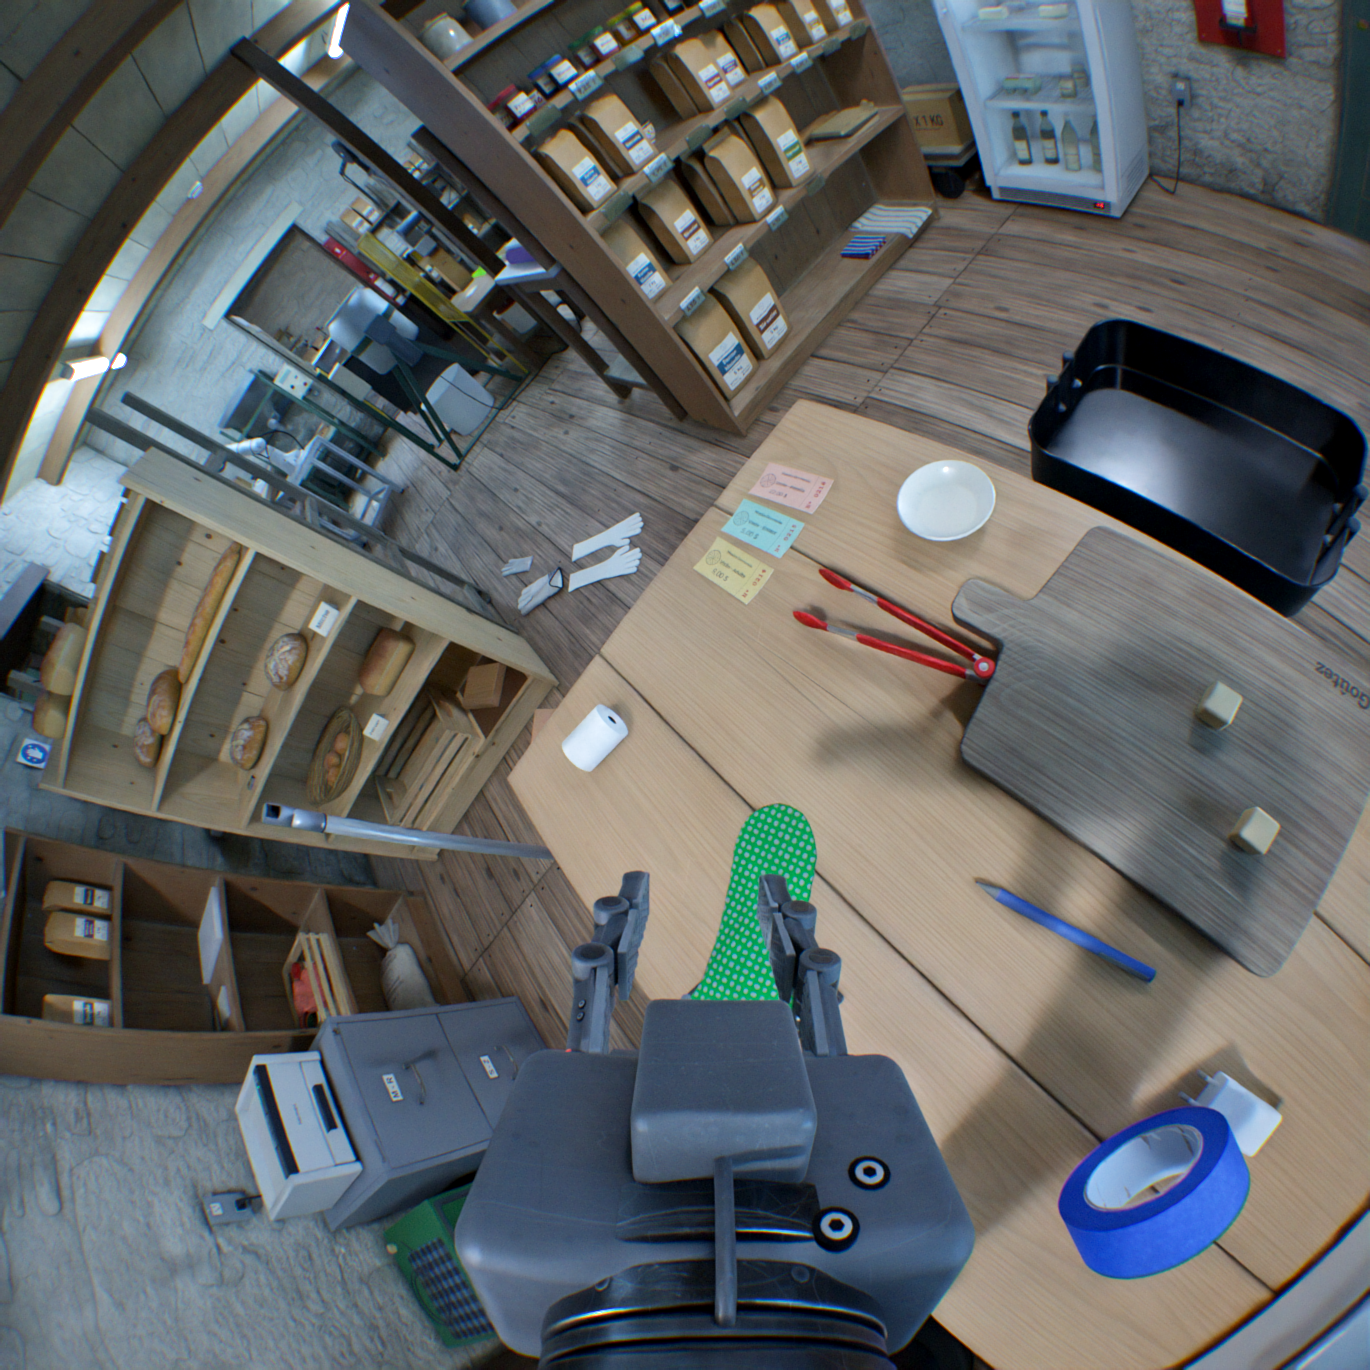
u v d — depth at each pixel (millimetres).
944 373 1536
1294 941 195
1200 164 1008
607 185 1098
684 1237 60
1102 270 1296
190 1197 662
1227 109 695
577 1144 81
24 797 1055
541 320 2840
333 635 1343
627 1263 57
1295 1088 165
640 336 1625
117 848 1319
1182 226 1132
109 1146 591
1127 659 315
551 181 1000
